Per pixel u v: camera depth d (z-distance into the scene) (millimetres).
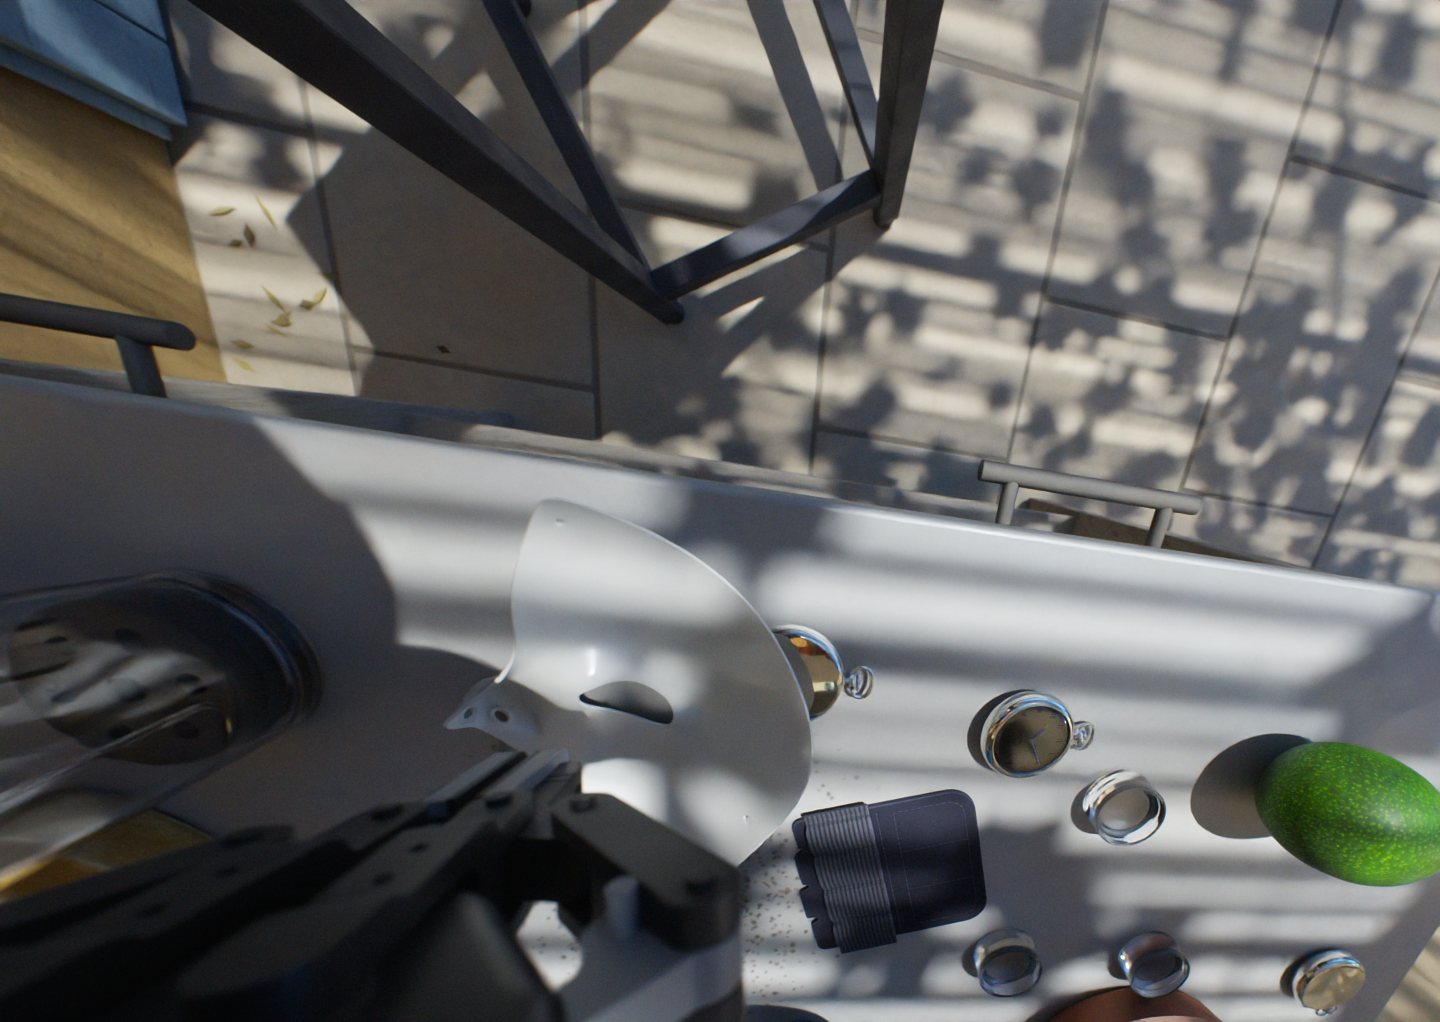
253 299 836
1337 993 341
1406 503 1177
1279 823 247
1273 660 259
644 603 203
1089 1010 324
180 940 63
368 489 190
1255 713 269
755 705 215
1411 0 858
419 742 227
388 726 223
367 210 812
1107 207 915
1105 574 233
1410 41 877
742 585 218
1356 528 1186
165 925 62
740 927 80
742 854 220
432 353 885
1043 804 276
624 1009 66
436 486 192
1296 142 912
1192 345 1010
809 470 1018
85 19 639
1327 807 230
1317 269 985
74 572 190
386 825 98
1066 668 248
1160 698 260
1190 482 1105
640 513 203
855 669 229
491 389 913
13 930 70
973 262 923
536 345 896
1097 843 290
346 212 810
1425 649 267
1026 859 288
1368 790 225
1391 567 1232
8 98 622
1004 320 960
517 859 103
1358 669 267
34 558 187
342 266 832
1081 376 1008
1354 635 259
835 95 823
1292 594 247
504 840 97
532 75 678
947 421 1011
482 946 67
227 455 182
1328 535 1186
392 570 201
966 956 310
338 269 833
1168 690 259
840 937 284
